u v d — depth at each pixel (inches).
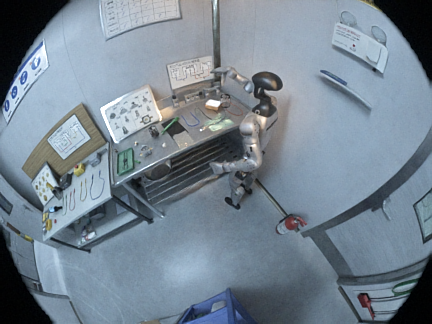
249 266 45.36
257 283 41.01
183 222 56.16
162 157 33.05
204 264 46.26
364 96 13.49
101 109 31.27
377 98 11.05
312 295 33.77
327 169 29.56
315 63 18.77
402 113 6.97
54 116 20.87
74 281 28.71
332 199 30.96
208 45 38.22
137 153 34.20
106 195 29.85
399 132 9.00
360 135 17.97
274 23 18.78
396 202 12.83
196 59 38.27
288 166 43.21
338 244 34.45
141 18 19.01
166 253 48.23
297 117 31.30
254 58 31.47
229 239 52.03
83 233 38.94
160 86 42.08
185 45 34.54
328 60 15.86
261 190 64.11
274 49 24.53
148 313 30.95
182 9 22.48
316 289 35.08
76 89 22.50
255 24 22.64
